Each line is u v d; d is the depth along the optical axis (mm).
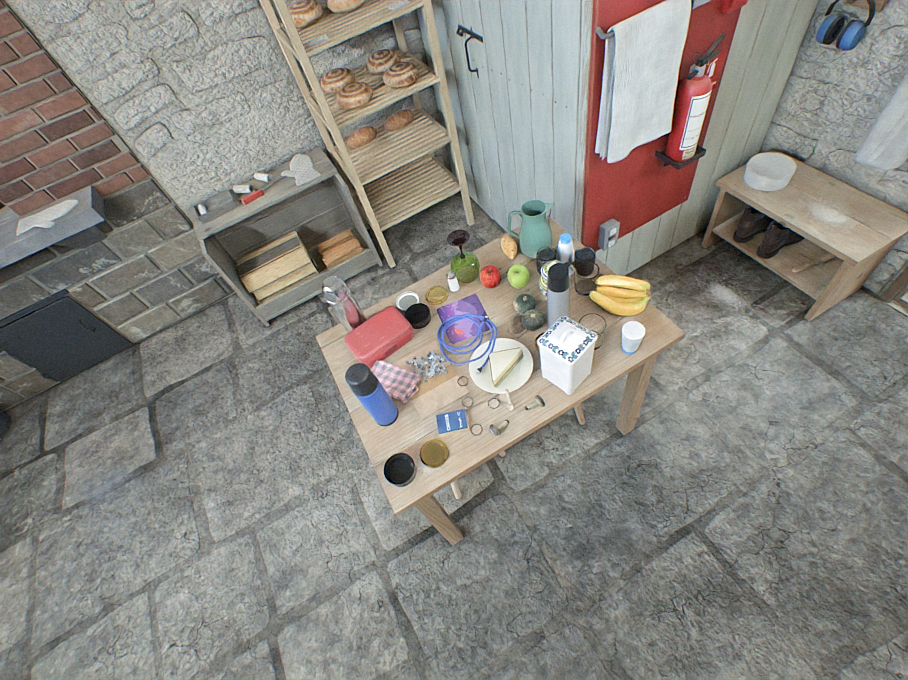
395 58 2285
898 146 1662
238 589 1928
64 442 2564
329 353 1595
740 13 1616
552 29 1523
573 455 1984
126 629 1920
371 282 2829
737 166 2285
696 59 1635
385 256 2796
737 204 2323
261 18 2120
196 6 1986
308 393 2434
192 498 2214
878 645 1457
